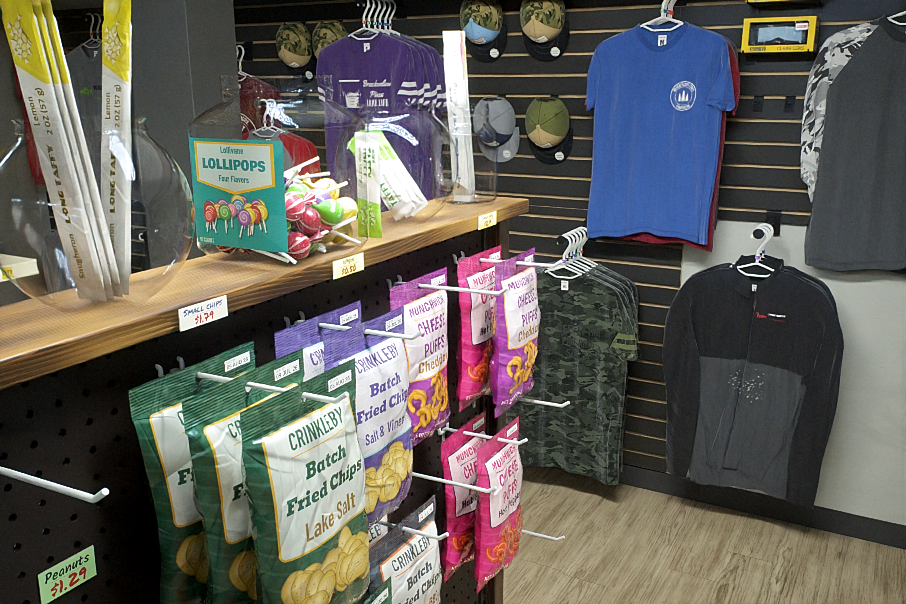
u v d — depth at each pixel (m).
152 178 2.689
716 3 2.792
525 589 2.678
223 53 2.614
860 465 2.912
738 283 2.672
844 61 2.543
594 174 2.898
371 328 0.870
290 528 0.658
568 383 3.064
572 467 3.130
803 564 2.812
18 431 0.633
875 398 2.838
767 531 3.018
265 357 0.875
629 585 2.698
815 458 2.694
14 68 4.323
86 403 0.684
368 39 3.158
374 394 0.850
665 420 3.221
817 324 2.595
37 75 0.621
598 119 2.849
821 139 2.634
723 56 2.598
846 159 2.612
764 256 2.736
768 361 2.697
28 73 0.623
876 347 2.800
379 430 0.864
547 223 3.258
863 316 2.798
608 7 2.967
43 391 0.647
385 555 0.939
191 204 2.630
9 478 0.631
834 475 2.963
